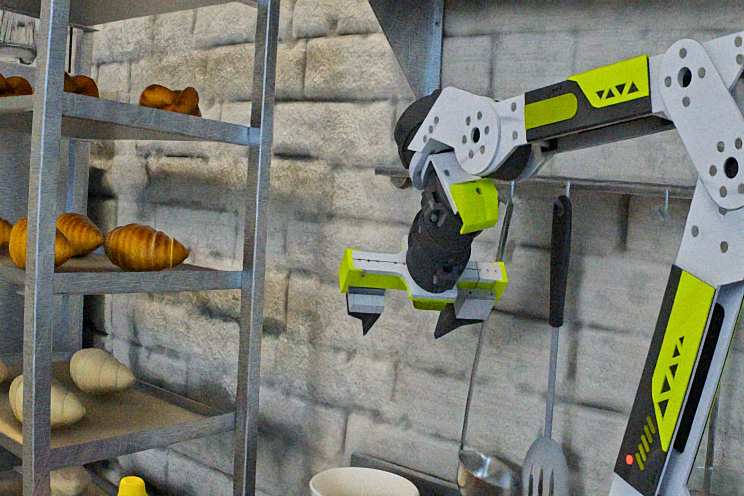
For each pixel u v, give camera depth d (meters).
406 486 1.027
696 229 0.513
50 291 0.775
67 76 0.925
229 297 1.328
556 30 0.982
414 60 1.046
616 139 0.626
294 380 1.245
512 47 1.014
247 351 1.045
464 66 1.064
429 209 0.711
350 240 1.171
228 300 1.330
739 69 0.487
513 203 1.015
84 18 1.222
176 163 1.420
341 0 1.195
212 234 1.362
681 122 0.519
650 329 0.902
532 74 0.998
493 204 0.709
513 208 1.014
